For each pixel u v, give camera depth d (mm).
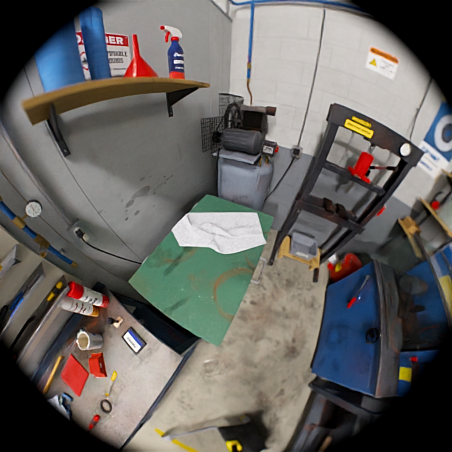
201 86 418
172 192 881
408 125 327
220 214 869
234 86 866
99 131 316
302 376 654
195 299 517
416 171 449
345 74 410
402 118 334
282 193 1464
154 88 325
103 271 523
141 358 319
